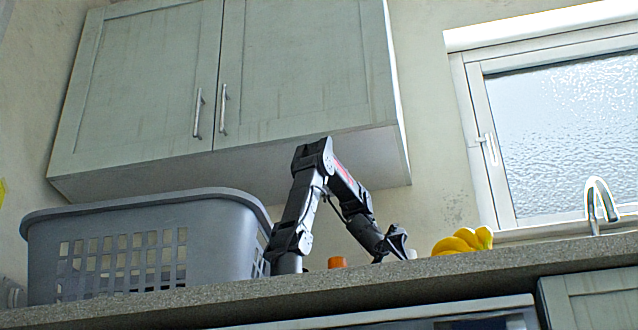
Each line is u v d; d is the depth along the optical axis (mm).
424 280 1071
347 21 1893
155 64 1992
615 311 1008
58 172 1826
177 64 1967
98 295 1346
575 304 1029
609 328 996
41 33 1976
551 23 2187
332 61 1818
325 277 1107
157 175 1827
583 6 2127
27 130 1831
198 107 1775
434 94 2064
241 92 1837
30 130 1844
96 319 1182
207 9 2065
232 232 1374
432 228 1806
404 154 1768
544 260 1031
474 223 1783
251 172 1825
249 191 1907
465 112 2138
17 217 1728
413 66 2150
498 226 1919
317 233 1886
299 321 1120
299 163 1482
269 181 1865
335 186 1614
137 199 1405
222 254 1347
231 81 1860
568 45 2198
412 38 2221
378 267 1093
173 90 1909
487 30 2207
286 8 1989
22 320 1208
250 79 1857
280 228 1299
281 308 1157
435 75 2106
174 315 1174
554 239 1704
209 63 1924
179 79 1929
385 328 1074
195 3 2109
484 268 1047
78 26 2202
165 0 2144
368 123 1657
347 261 1813
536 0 2180
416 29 2239
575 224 1676
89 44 2112
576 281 1040
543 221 1864
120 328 1222
